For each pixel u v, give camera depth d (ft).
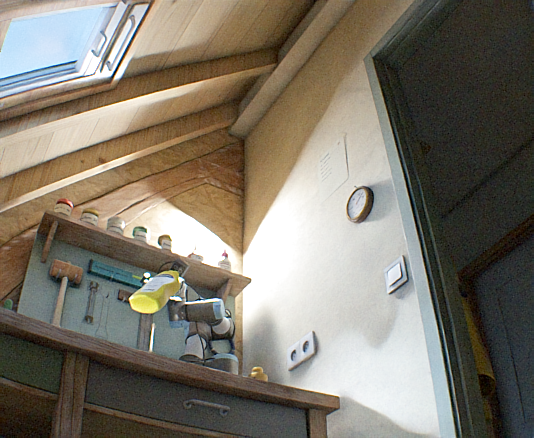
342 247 6.144
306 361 5.991
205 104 9.120
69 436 3.707
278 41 8.980
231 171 9.264
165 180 8.367
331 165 6.944
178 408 4.381
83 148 7.387
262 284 7.507
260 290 7.499
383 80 6.539
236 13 7.230
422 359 4.500
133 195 7.873
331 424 5.224
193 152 9.078
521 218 9.707
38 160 6.746
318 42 8.475
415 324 4.730
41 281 6.234
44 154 6.741
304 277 6.630
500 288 9.872
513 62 8.685
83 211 6.826
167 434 4.358
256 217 8.394
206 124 9.082
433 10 6.231
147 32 6.165
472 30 8.249
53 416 3.871
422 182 5.526
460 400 4.022
